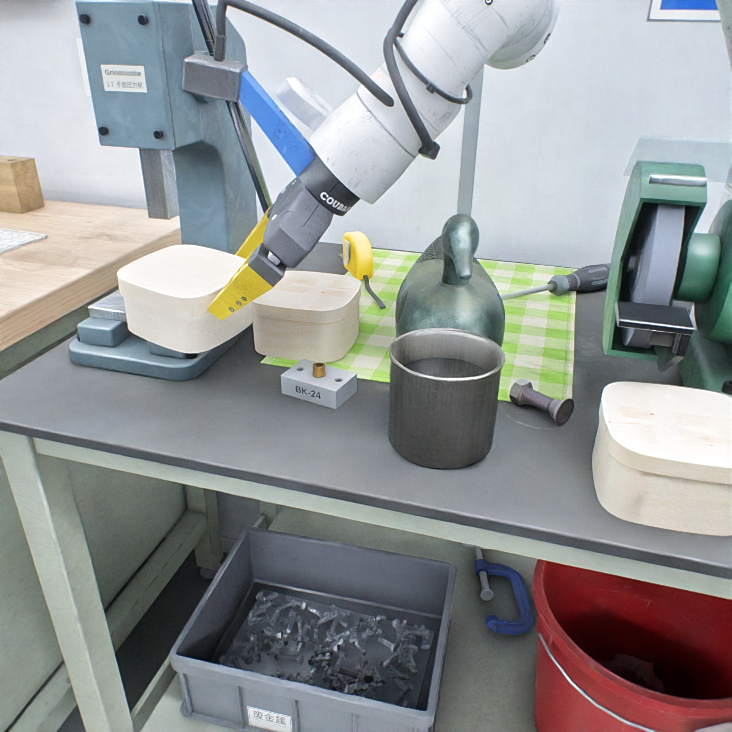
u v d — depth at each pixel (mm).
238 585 1052
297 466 525
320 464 527
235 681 835
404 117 484
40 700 984
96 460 603
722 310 517
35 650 978
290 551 1066
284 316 663
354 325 716
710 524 455
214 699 876
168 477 585
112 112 612
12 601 917
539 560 836
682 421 480
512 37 450
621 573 491
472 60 456
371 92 476
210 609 951
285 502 558
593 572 926
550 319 792
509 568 1134
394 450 546
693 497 448
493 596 1088
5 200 1117
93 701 794
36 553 688
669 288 504
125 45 579
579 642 975
